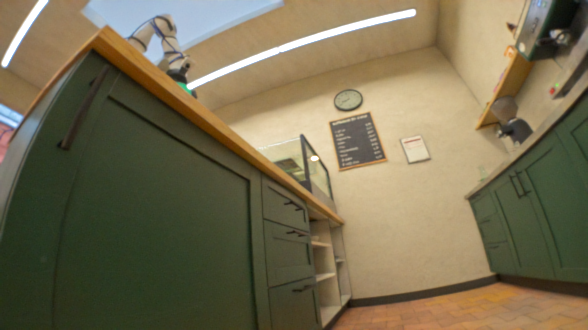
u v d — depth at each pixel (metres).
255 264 0.611
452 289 1.622
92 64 0.281
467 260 1.676
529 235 1.001
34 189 0.184
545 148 0.775
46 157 0.205
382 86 2.706
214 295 0.436
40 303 0.149
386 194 2.167
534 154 0.864
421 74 2.592
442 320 1.042
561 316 0.551
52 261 0.182
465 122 2.167
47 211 0.194
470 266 1.647
